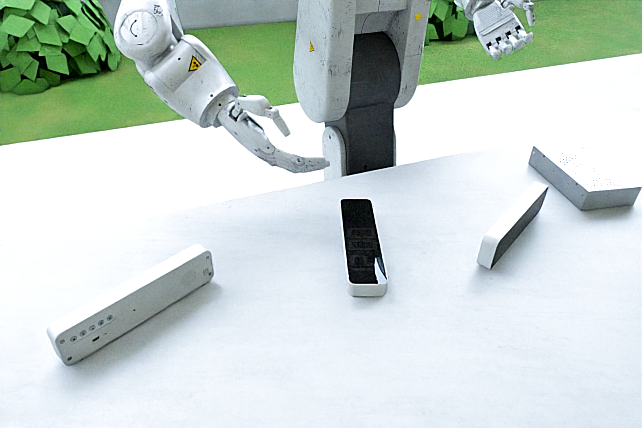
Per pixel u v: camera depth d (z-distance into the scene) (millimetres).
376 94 887
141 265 650
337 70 821
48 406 477
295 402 486
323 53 815
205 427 462
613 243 711
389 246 694
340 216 727
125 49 686
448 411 482
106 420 466
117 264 650
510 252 689
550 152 863
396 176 857
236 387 499
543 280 642
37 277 626
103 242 688
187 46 694
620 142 988
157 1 703
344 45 800
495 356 538
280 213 756
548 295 619
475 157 921
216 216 746
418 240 707
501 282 637
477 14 991
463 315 588
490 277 645
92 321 510
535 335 564
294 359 529
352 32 793
